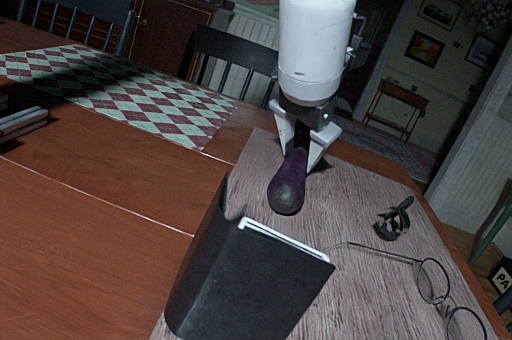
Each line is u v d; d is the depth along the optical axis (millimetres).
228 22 2360
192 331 219
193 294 213
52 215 289
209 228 211
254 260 203
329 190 562
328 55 343
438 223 610
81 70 656
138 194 367
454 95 5224
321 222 457
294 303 211
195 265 214
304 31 320
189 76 2076
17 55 608
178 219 355
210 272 206
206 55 973
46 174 335
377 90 5262
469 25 4790
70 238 275
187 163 471
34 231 265
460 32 4847
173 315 223
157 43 2015
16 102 445
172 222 347
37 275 230
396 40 5012
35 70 572
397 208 475
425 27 4887
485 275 2211
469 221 2797
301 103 410
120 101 582
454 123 5395
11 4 1984
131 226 318
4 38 678
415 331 323
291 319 216
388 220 500
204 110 697
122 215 327
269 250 201
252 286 208
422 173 3989
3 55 583
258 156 582
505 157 2564
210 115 682
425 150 5446
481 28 4782
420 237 526
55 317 208
